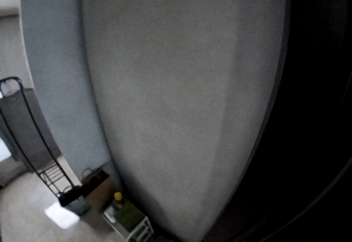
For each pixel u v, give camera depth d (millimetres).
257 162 208
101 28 420
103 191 706
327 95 112
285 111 155
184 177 490
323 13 79
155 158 548
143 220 692
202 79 297
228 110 291
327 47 93
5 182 1178
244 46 219
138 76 409
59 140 547
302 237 144
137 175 752
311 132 140
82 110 632
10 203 961
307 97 130
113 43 415
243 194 254
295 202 185
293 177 176
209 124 335
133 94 459
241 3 185
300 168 164
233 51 234
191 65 297
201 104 325
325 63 102
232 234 344
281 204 194
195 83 311
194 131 372
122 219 593
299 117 145
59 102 515
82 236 961
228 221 324
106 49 450
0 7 550
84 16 455
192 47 277
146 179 701
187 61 299
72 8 418
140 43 351
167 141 456
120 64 436
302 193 172
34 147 881
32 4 271
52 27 383
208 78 288
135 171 742
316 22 90
